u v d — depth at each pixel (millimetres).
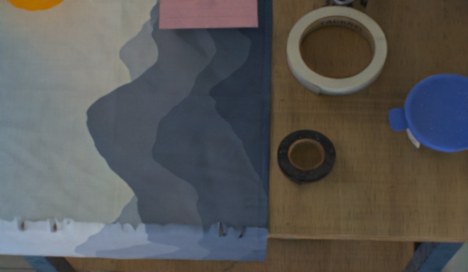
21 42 1281
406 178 1222
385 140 1236
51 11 1294
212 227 1202
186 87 1260
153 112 1251
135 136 1242
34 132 1245
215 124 1245
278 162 1213
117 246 1251
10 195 1221
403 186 1219
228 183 1222
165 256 1306
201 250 1265
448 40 1275
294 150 1234
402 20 1284
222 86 1260
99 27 1286
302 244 1795
